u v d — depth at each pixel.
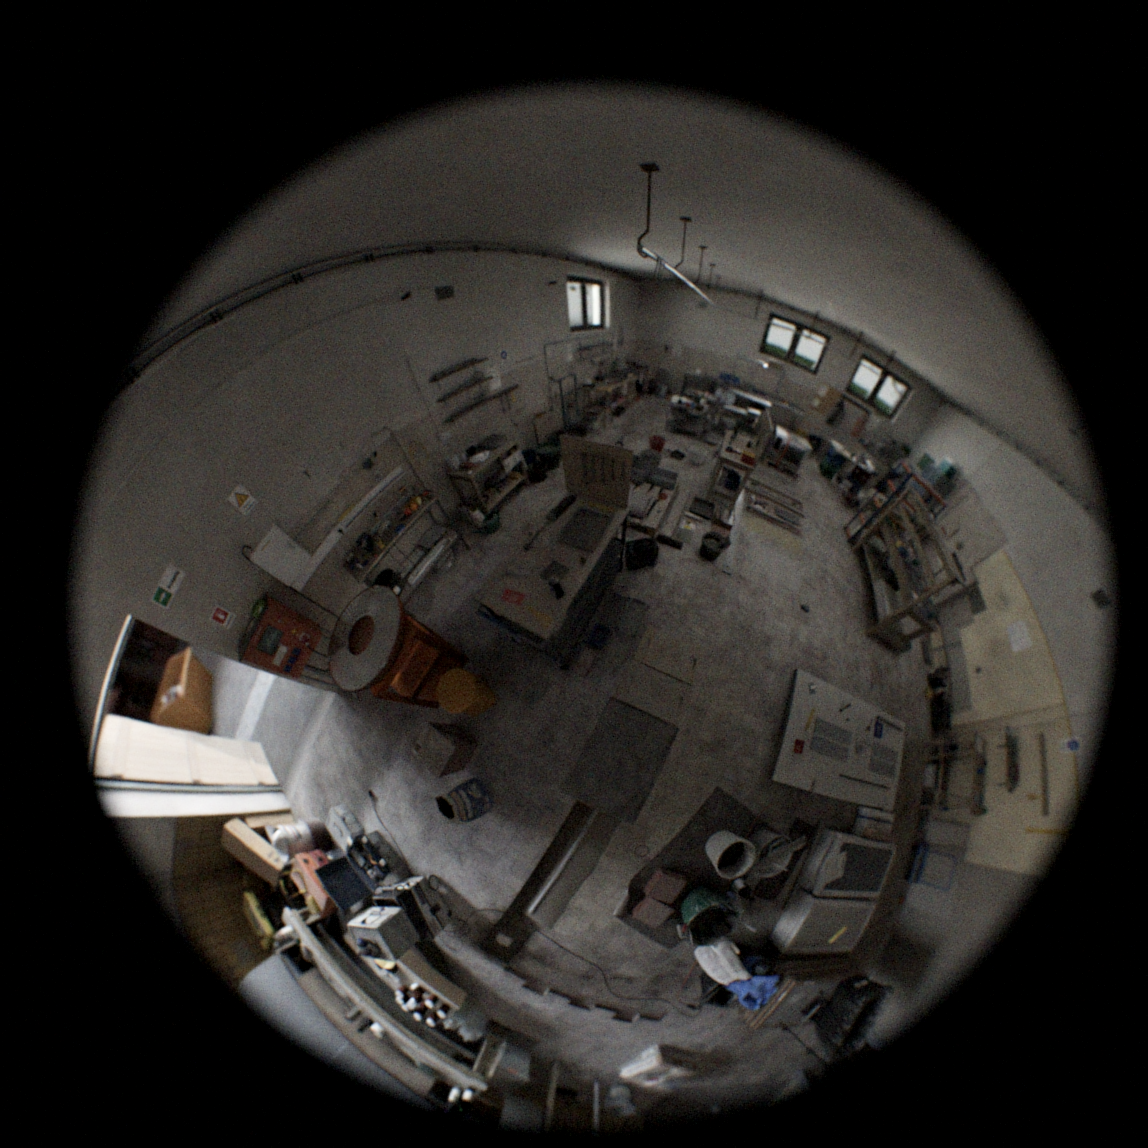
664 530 2.777
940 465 1.438
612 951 0.842
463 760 1.595
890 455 2.901
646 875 1.232
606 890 1.181
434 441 2.054
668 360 4.510
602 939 0.919
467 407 2.160
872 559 2.241
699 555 2.594
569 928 0.984
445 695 1.583
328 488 1.275
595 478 1.665
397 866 1.126
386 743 1.717
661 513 2.715
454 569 2.627
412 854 1.223
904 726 1.306
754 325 2.735
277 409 0.556
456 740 1.543
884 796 1.031
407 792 1.517
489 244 0.794
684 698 1.892
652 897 1.063
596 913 1.067
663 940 0.872
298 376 0.554
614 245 1.132
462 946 0.766
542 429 3.529
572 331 2.790
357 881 0.756
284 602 1.181
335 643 1.210
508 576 1.523
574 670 1.994
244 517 0.657
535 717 1.884
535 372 2.668
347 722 1.772
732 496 2.734
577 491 1.863
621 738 1.785
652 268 1.936
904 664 1.752
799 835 1.191
